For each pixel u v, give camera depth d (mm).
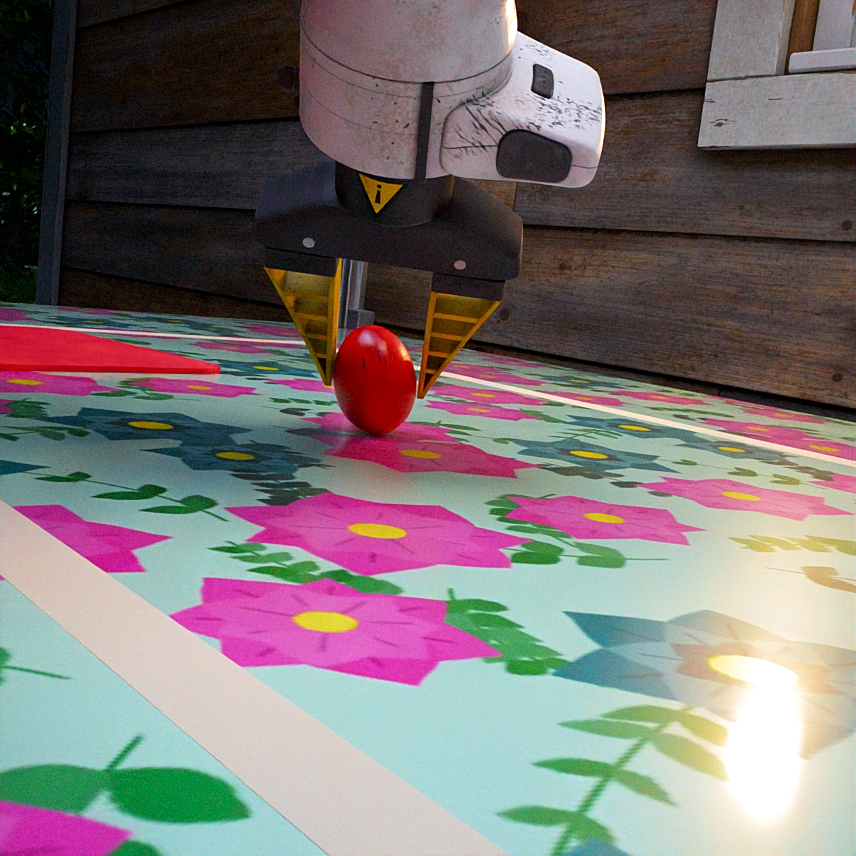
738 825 200
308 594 308
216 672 244
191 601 291
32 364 719
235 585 309
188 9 2305
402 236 523
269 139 2048
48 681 229
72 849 168
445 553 371
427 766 210
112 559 321
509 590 335
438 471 523
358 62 434
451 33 427
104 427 540
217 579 313
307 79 462
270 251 548
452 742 222
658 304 1335
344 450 552
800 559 423
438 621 298
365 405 598
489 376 1067
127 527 358
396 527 400
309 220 522
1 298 4951
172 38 2359
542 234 1494
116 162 2582
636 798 206
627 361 1368
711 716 251
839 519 517
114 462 459
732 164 1254
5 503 370
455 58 433
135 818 179
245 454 510
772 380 1208
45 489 397
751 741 240
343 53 435
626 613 325
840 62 1125
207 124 2240
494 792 202
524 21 1516
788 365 1194
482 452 595
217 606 289
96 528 352
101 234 2647
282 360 990
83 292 2735
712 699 262
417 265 535
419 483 488
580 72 496
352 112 451
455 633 289
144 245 2459
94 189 2675
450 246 524
